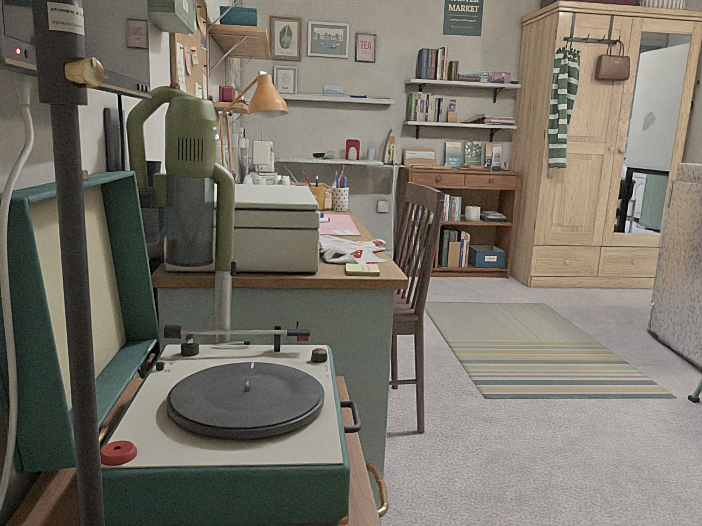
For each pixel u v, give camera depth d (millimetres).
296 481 600
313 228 1295
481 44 4409
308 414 677
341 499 609
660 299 3172
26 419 557
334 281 1297
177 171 1046
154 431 655
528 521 1645
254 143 3024
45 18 356
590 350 3008
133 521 592
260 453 620
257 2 4152
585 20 3855
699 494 1807
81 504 439
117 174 781
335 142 4441
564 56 3871
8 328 521
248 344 915
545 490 1794
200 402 690
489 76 4359
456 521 1632
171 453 613
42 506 643
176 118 1026
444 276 4460
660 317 3162
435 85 4433
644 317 3634
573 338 3181
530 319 3486
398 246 2317
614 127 4046
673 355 2996
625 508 1722
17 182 679
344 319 1341
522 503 1726
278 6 4175
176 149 1037
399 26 4307
